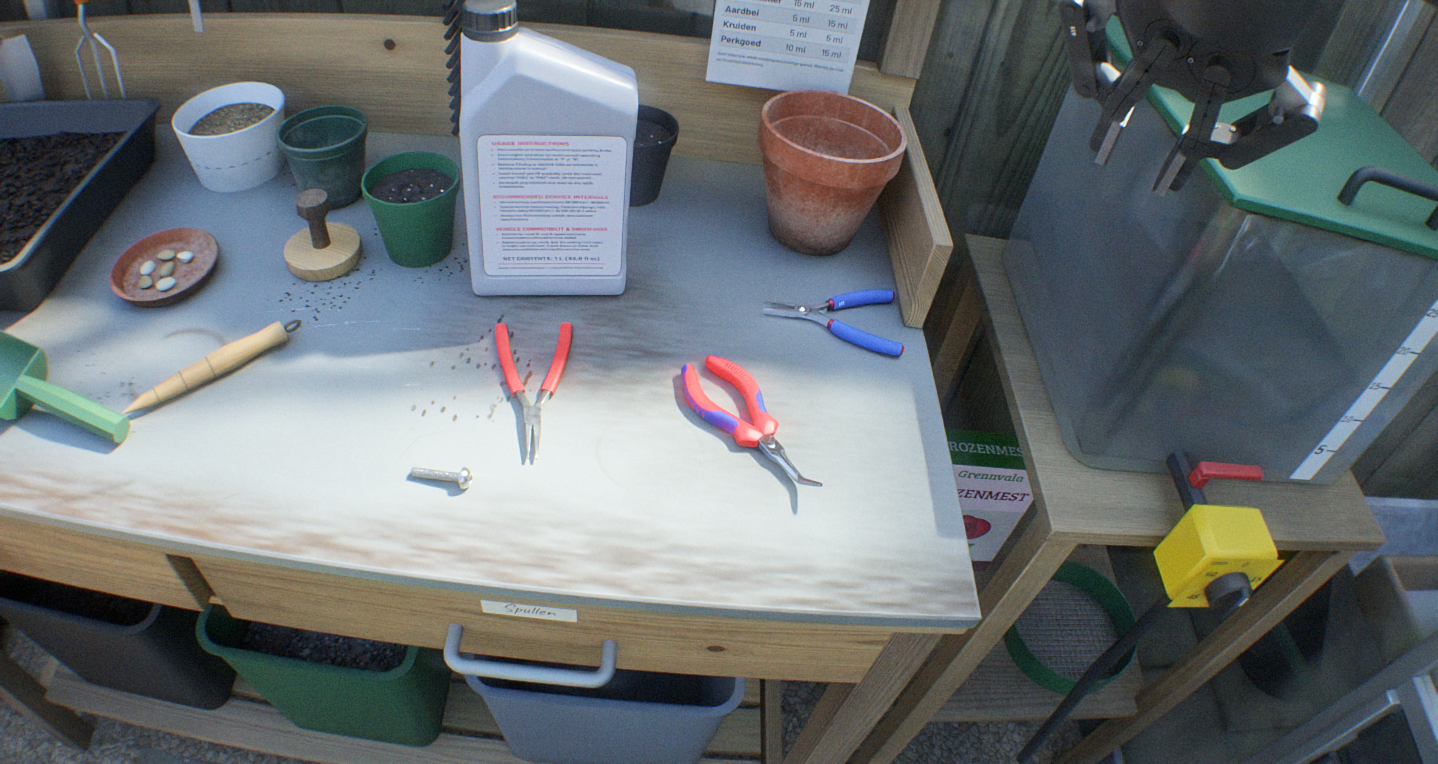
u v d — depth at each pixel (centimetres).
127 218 73.3
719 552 57.1
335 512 54.5
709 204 86.2
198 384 59.5
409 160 72.8
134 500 52.0
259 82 83.3
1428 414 136.6
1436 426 139.3
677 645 61.6
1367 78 83.4
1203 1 27.4
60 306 63.7
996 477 105.2
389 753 104.8
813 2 76.2
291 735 103.5
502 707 89.3
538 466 60.0
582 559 55.2
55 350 60.1
